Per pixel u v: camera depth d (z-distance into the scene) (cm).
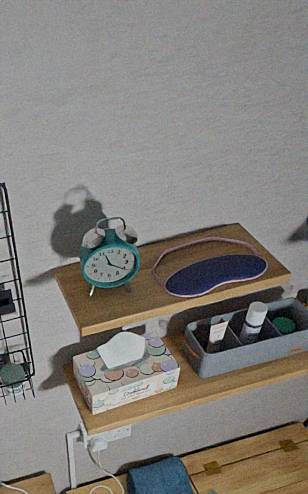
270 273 81.6
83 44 63.3
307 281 111.9
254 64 71.1
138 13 62.3
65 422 129.6
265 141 81.3
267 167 85.3
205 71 70.0
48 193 78.0
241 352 99.0
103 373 98.7
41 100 67.1
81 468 151.7
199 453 160.1
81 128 71.5
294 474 151.3
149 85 69.4
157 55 66.7
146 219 86.9
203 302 80.6
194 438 156.6
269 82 73.8
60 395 119.9
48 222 82.0
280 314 109.2
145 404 100.5
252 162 83.7
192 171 81.9
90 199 80.8
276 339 98.5
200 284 80.2
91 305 81.2
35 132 70.2
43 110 68.2
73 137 72.2
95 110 70.1
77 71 65.6
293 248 102.4
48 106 68.0
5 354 99.7
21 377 97.0
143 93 70.1
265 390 145.2
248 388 101.7
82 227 84.6
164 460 154.3
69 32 61.9
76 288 84.7
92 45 63.7
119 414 99.5
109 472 158.9
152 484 146.6
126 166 78.0
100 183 79.1
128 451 151.4
